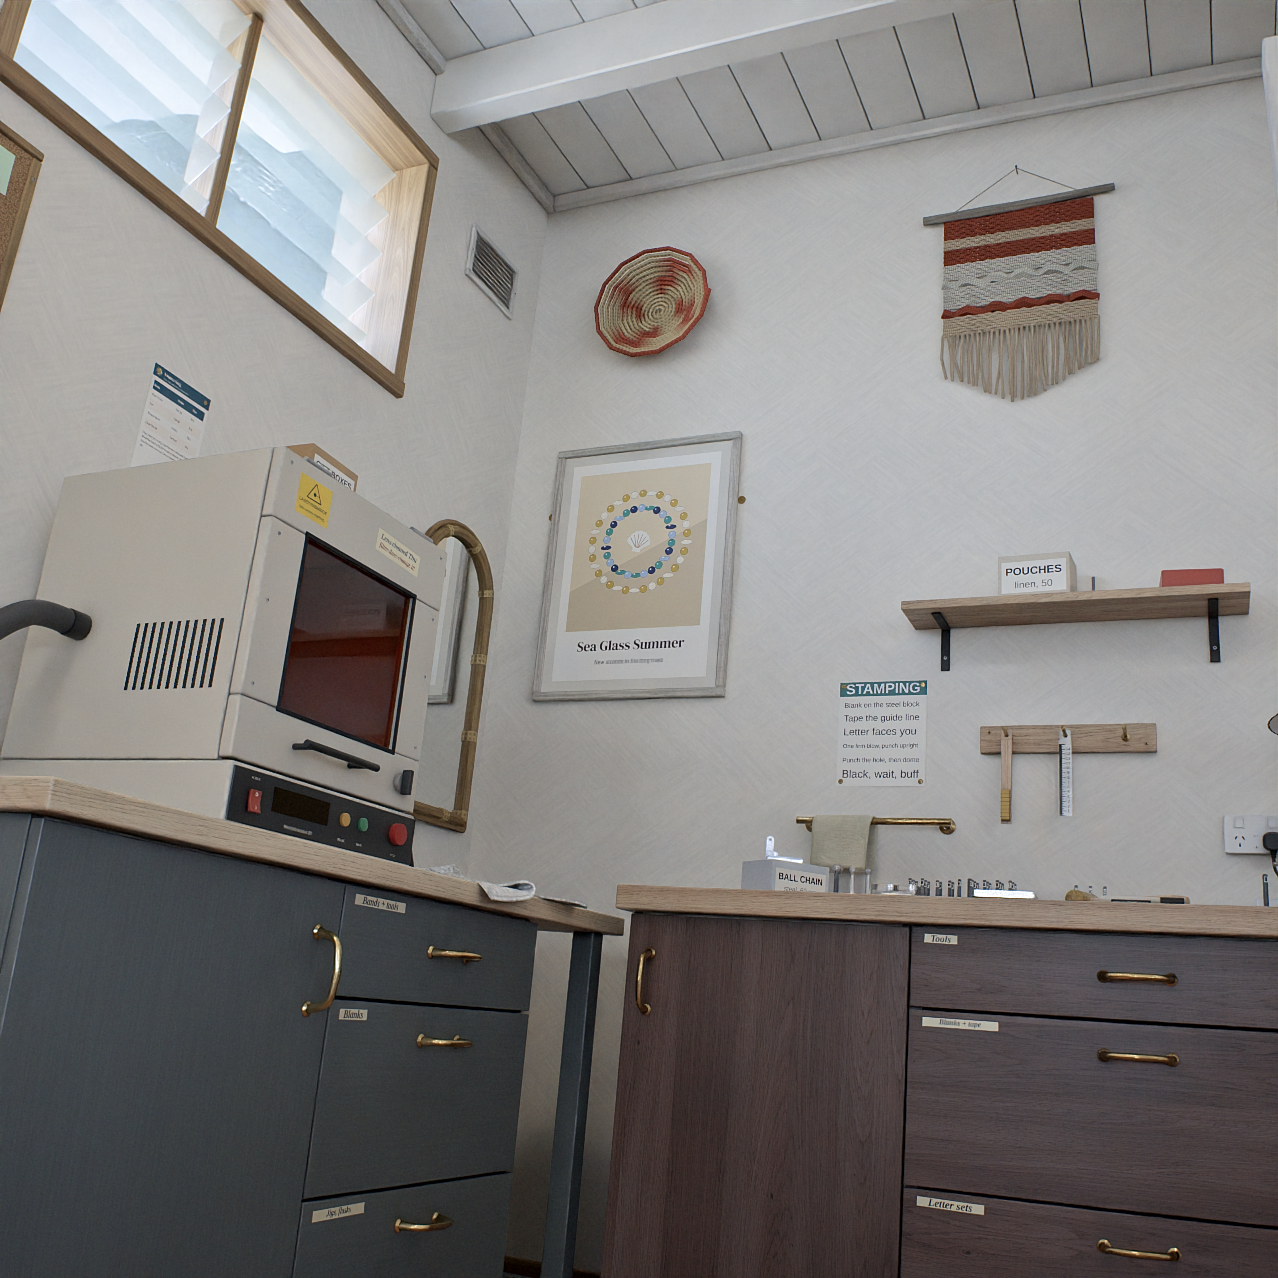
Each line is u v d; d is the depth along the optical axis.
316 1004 1.616
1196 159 2.905
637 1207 2.146
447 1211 1.897
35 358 2.016
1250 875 2.419
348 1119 1.692
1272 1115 1.801
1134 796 2.552
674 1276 2.085
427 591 2.104
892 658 2.854
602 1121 2.810
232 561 1.762
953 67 3.034
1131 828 2.536
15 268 1.984
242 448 2.461
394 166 3.123
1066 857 2.572
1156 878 2.488
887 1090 2.036
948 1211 1.944
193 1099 1.435
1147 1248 1.816
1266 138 2.848
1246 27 2.811
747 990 2.182
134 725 1.747
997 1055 1.984
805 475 3.084
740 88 3.184
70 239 2.088
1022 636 2.746
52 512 2.037
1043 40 2.919
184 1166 1.416
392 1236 1.767
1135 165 2.965
